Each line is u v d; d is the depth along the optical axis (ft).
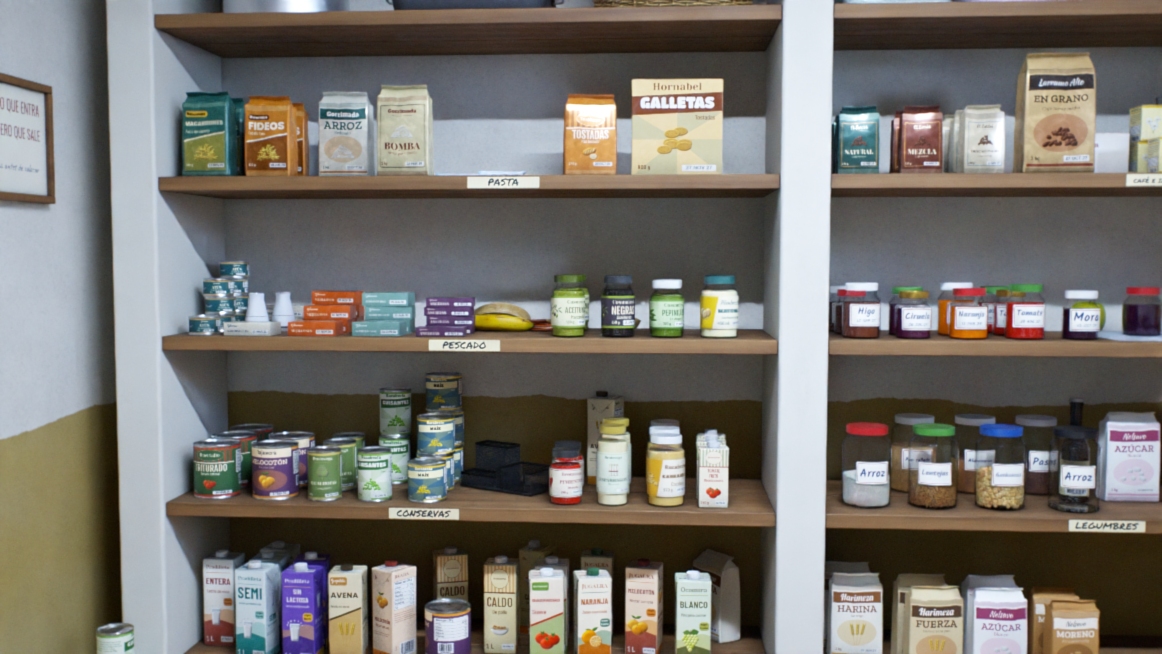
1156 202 8.814
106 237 8.808
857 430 8.051
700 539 9.251
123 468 8.216
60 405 8.151
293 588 8.321
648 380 9.194
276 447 8.280
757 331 8.757
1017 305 7.857
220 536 9.290
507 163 9.163
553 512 8.035
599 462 8.136
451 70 9.147
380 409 8.926
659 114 7.958
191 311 8.691
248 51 8.938
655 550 9.286
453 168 9.198
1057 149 7.756
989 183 7.663
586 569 8.766
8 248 7.495
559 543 9.344
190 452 8.689
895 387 9.054
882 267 8.998
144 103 8.027
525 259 9.203
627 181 7.843
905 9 7.629
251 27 7.992
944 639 8.025
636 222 9.117
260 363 9.432
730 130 9.014
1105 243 8.862
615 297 8.012
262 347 8.114
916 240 8.965
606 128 8.018
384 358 9.348
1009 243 8.915
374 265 9.302
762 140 9.000
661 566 8.537
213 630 8.720
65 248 8.208
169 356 8.308
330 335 8.192
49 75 7.980
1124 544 9.011
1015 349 7.723
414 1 8.076
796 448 7.845
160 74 8.131
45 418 7.955
